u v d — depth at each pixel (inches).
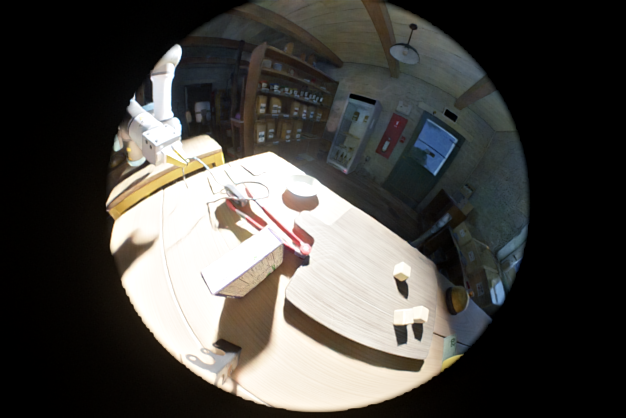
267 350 2.32
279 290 4.86
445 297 5.00
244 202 7.44
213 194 7.90
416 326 3.15
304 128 83.80
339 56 54.86
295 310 4.28
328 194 12.01
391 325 3.47
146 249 2.29
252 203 8.58
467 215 38.25
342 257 6.44
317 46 39.94
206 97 161.45
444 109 39.80
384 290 5.16
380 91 64.19
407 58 18.78
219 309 3.00
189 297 2.57
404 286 5.41
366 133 75.95
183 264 3.54
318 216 9.47
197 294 2.94
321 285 4.97
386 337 2.94
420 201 84.34
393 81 52.79
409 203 92.49
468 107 24.37
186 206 6.07
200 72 49.22
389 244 7.98
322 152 102.41
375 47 29.74
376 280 5.62
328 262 6.02
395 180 94.01
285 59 30.60
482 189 29.44
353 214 9.52
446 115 40.31
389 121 74.05
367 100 59.15
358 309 4.23
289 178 11.10
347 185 87.88
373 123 74.65
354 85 72.81
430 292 4.97
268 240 4.13
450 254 38.52
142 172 4.20
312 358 2.41
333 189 78.55
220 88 90.13
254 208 8.29
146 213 3.52
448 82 21.87
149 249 2.47
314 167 96.06
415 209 90.46
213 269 2.58
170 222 4.58
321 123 82.99
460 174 51.01
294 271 5.87
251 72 27.70
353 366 2.05
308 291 4.61
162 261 2.75
